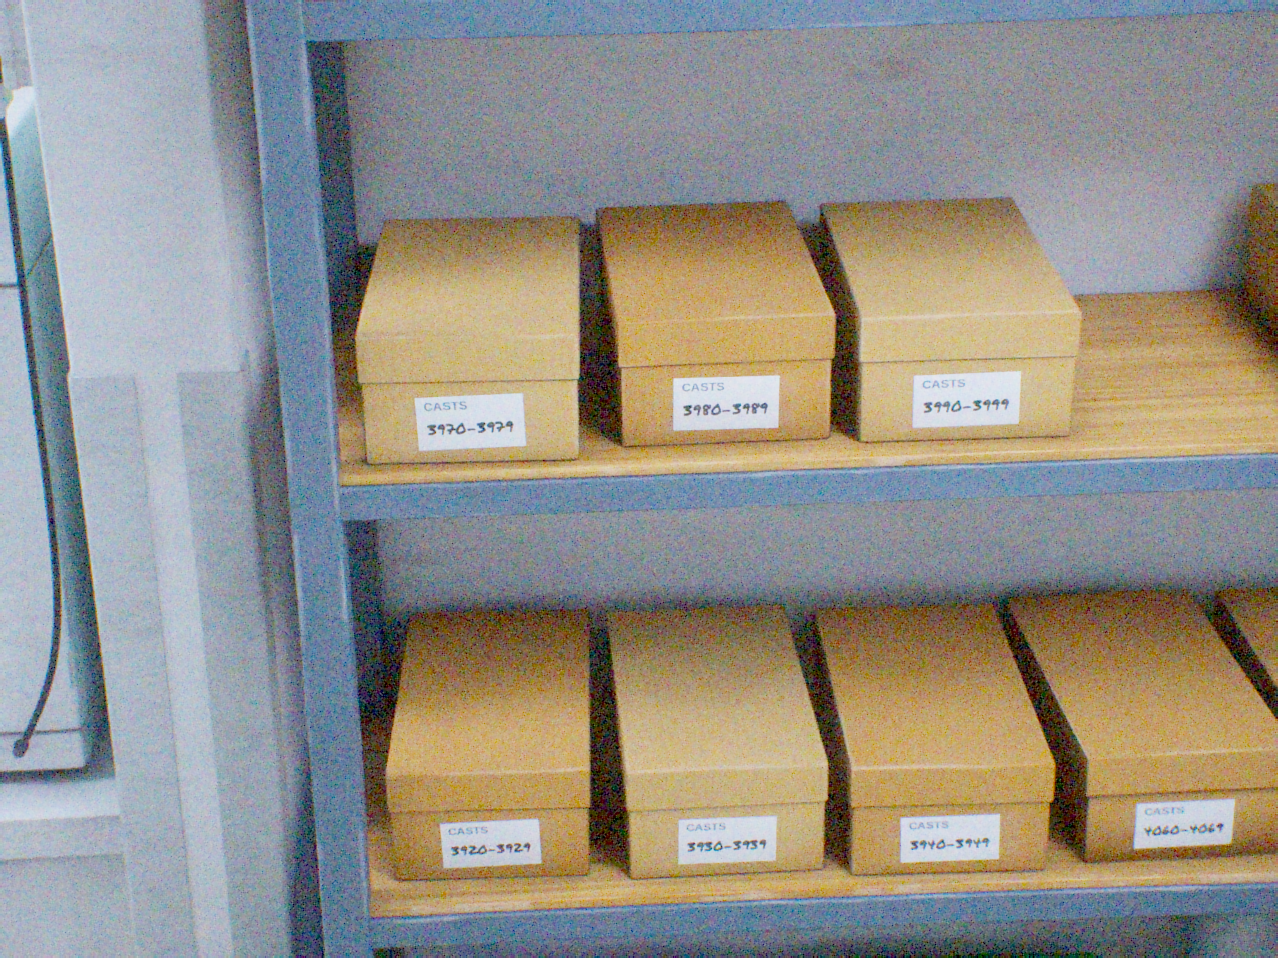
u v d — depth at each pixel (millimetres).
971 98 1897
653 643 1958
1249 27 1887
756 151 1904
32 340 1787
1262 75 1904
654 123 1890
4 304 1808
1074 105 1904
